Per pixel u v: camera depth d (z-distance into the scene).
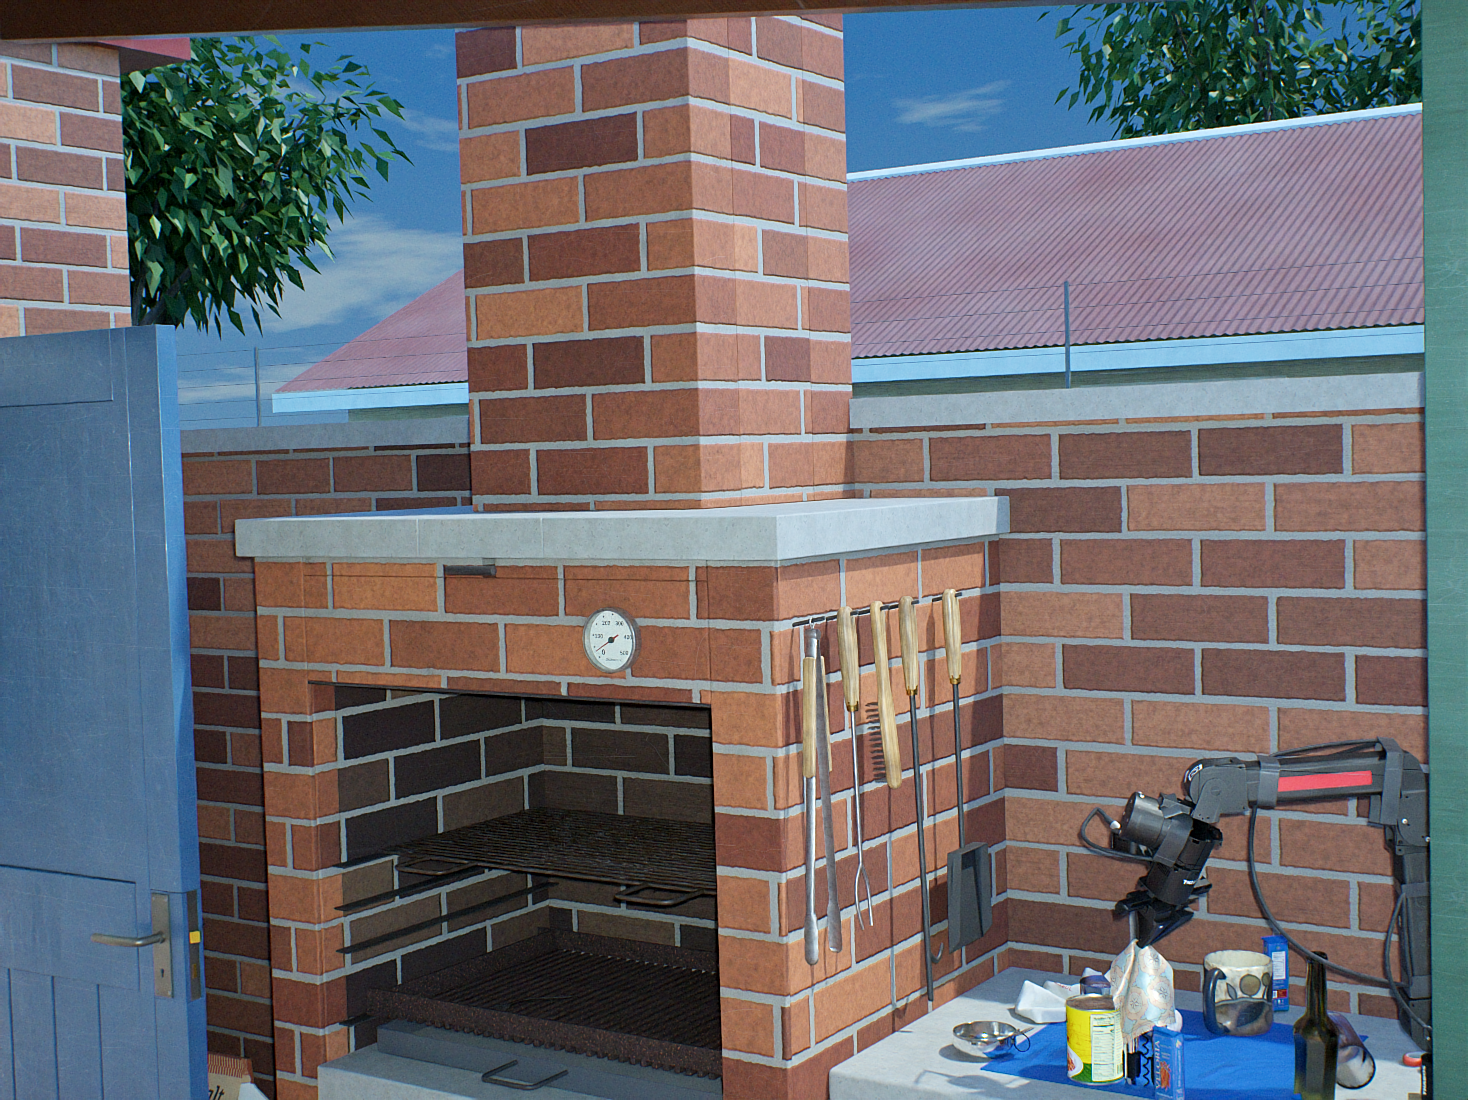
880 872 2.777
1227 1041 2.715
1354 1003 2.838
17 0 3.091
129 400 3.075
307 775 3.041
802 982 2.594
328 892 3.071
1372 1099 2.465
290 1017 3.096
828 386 3.178
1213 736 2.933
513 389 3.055
